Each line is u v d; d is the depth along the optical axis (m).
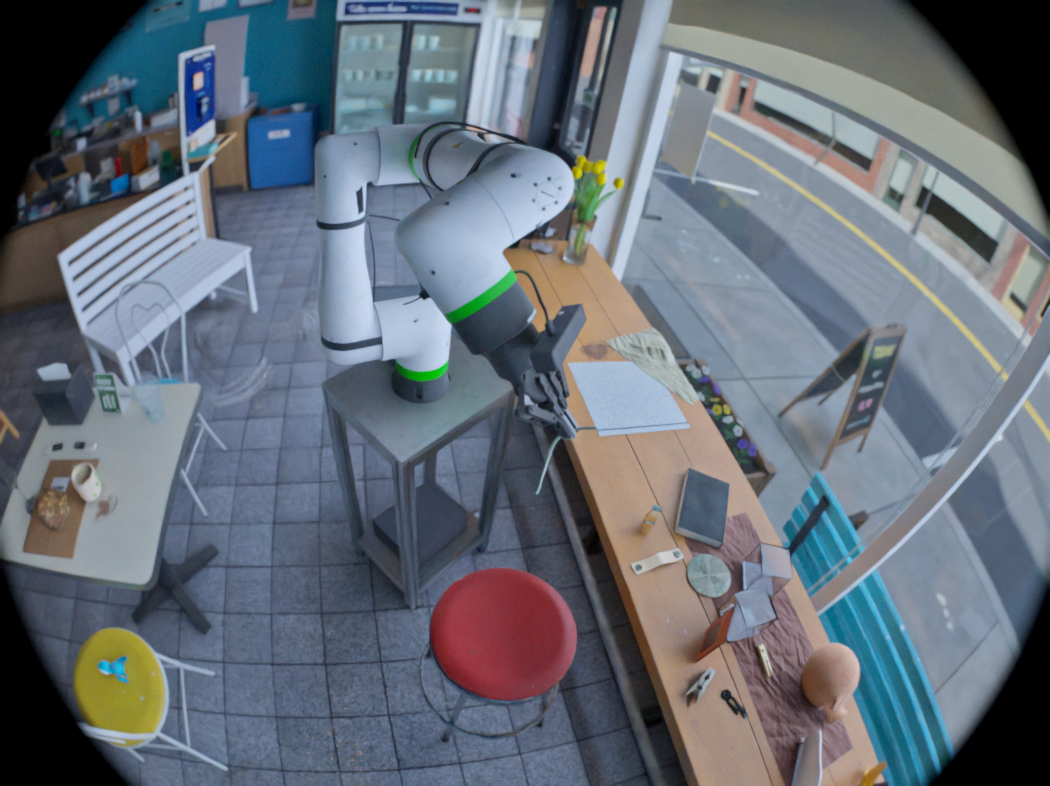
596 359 1.393
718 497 1.064
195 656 1.322
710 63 1.203
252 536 1.751
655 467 1.133
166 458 1.088
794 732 0.679
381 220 3.925
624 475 1.101
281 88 4.010
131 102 3.314
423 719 1.394
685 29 1.280
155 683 0.875
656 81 1.592
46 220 2.073
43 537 0.778
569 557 1.971
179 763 0.996
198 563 1.555
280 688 1.347
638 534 0.990
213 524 1.740
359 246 0.929
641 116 1.697
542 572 1.902
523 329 0.614
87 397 1.106
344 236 0.886
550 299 1.584
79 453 1.003
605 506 1.030
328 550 1.794
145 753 0.961
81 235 2.332
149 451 1.087
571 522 1.790
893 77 0.629
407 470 1.141
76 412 1.037
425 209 0.546
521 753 1.358
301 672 1.413
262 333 2.650
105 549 0.845
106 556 0.834
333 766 1.193
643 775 1.326
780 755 0.645
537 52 2.499
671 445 1.194
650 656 0.802
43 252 2.229
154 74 3.229
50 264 2.326
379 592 1.715
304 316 2.823
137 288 2.081
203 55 2.128
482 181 0.545
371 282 3.194
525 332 0.615
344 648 1.523
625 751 1.394
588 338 1.461
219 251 2.436
